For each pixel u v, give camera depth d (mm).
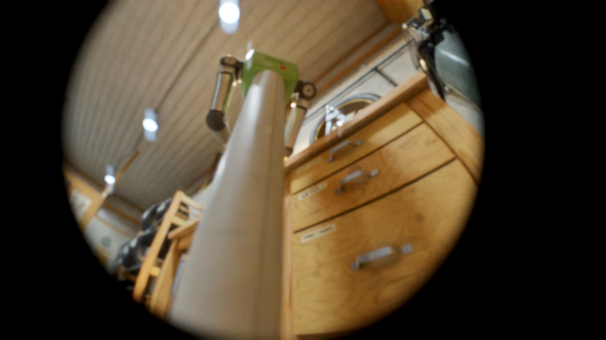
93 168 5547
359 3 2657
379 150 583
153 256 2020
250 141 399
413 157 483
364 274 396
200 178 5131
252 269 213
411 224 390
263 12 2837
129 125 4361
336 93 2258
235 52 3242
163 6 2782
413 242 363
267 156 375
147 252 4063
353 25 2861
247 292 191
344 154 687
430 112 536
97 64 3412
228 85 891
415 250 350
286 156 1044
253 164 345
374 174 543
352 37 2975
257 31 3014
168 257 1344
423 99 583
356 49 3016
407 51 1721
